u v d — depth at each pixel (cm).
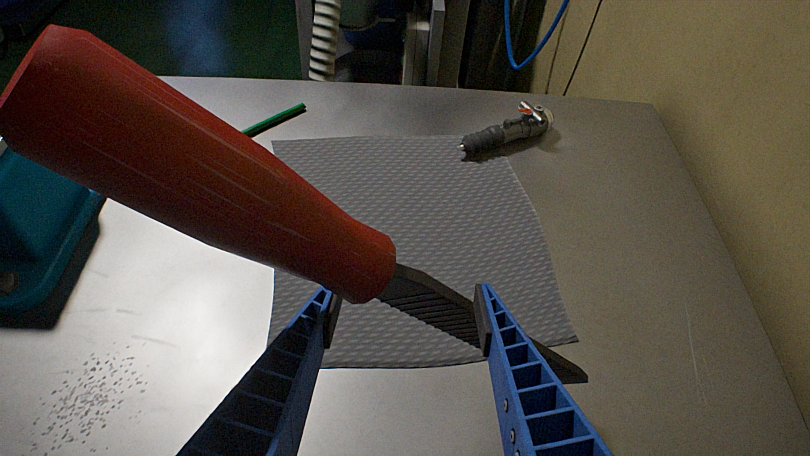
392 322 35.6
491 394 32.6
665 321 37.0
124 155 9.4
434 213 42.7
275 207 11.9
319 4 64.8
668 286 39.2
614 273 39.7
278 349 13.5
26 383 30.7
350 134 49.0
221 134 10.9
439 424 31.1
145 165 9.7
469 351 34.5
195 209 10.7
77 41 8.6
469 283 38.2
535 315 36.7
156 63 215.3
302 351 14.4
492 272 39.0
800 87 35.6
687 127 51.3
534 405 12.6
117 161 9.3
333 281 14.5
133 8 249.2
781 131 37.7
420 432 30.7
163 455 28.6
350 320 35.5
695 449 30.6
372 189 44.1
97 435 29.0
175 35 231.9
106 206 41.1
